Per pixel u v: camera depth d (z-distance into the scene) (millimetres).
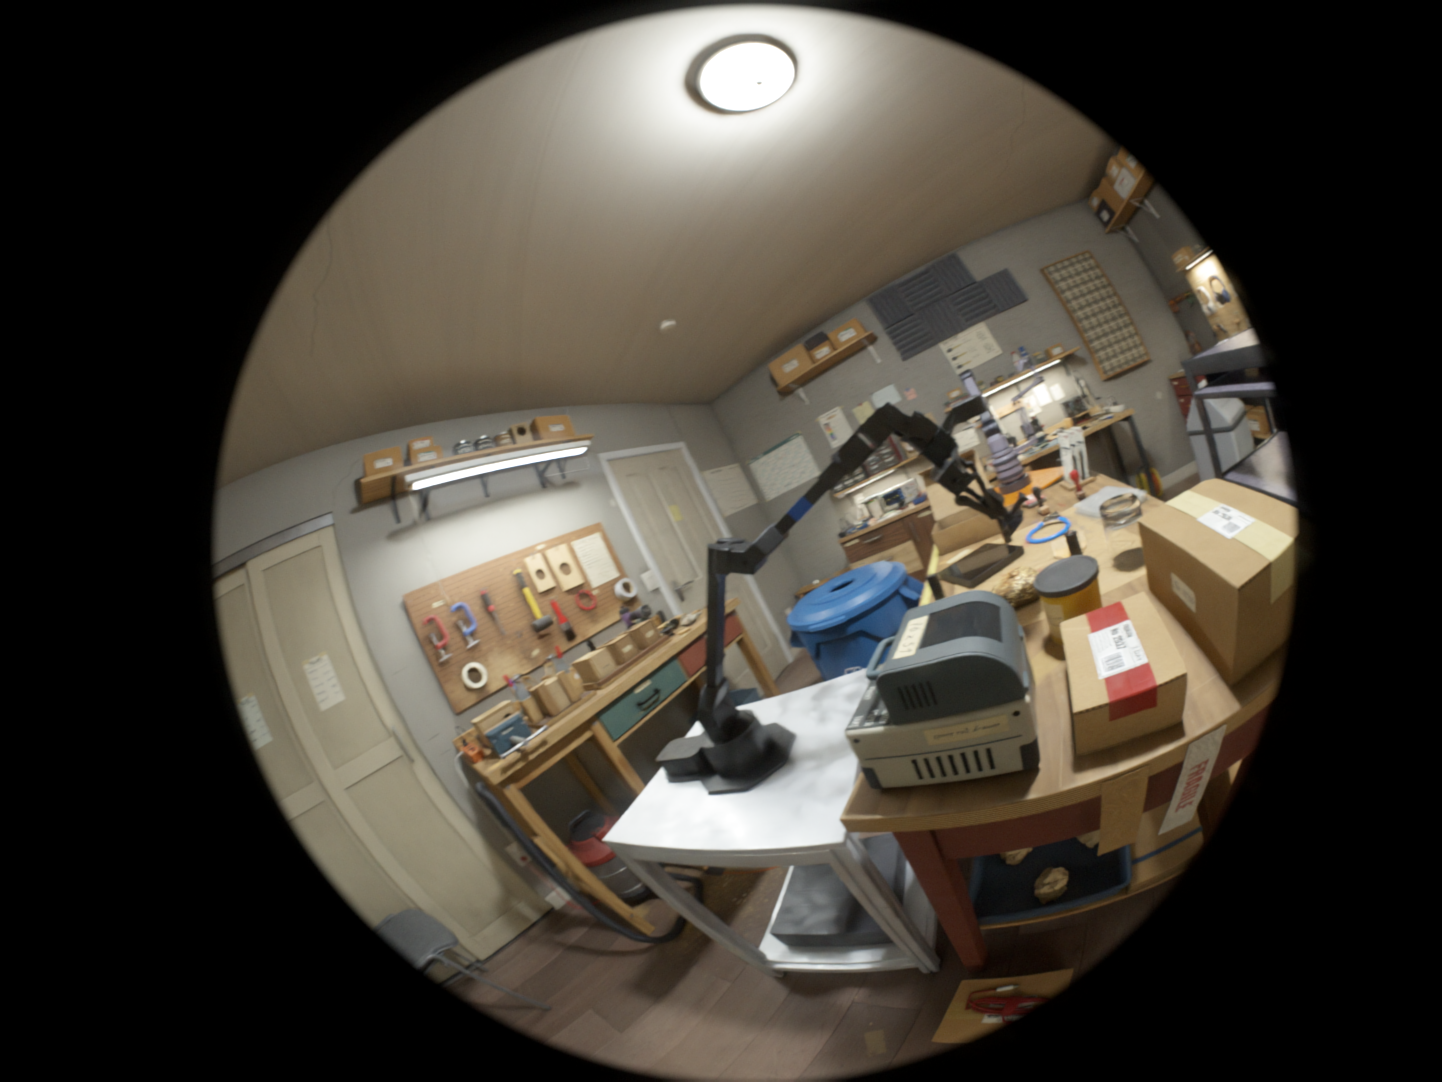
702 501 3053
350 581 983
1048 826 247
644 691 1377
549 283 1183
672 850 487
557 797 1392
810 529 3537
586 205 886
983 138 856
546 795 1357
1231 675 117
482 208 636
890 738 309
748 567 567
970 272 2157
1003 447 1699
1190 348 1173
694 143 787
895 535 2568
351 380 818
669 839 509
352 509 1052
